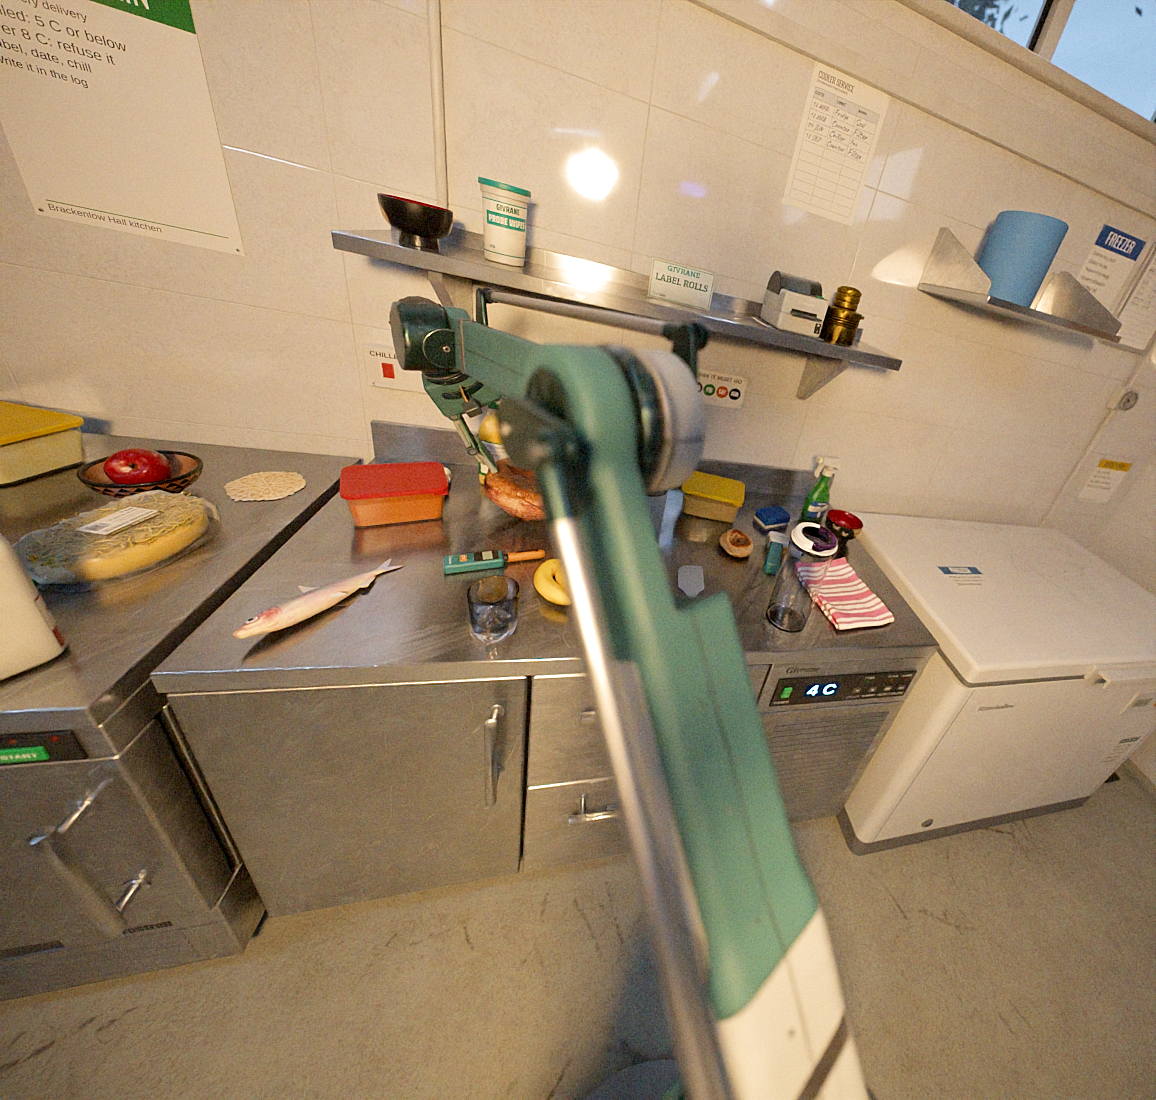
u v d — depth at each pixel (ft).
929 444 5.489
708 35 3.179
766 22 3.167
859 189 3.907
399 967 3.271
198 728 2.202
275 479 3.302
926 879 4.626
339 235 2.544
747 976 0.931
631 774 0.752
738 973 0.927
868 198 3.966
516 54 2.982
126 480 2.671
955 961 4.091
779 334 3.475
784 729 3.530
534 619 2.775
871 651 3.319
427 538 3.165
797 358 4.515
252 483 3.206
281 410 3.597
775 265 4.035
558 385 0.978
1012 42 3.606
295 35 2.701
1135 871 5.238
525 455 0.944
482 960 3.398
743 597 3.438
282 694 2.232
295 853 2.796
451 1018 3.128
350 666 2.246
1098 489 6.744
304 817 2.669
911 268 4.371
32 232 2.806
